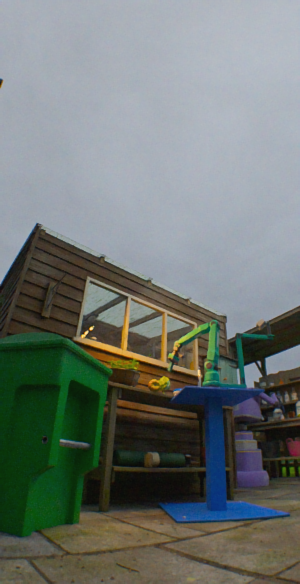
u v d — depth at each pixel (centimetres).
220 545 91.1
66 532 99.4
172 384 275.4
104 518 132.4
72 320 233.5
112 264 287.9
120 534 104.1
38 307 218.6
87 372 134.6
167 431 249.4
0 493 95.8
